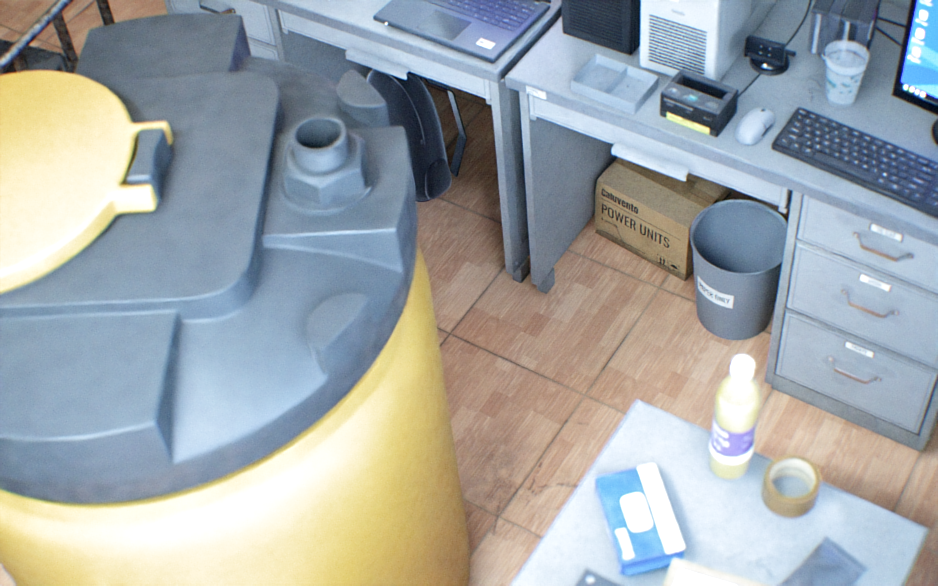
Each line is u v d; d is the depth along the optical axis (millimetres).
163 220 1926
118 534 1907
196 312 1837
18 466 1765
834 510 2010
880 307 2644
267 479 1924
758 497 2042
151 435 1720
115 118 2027
